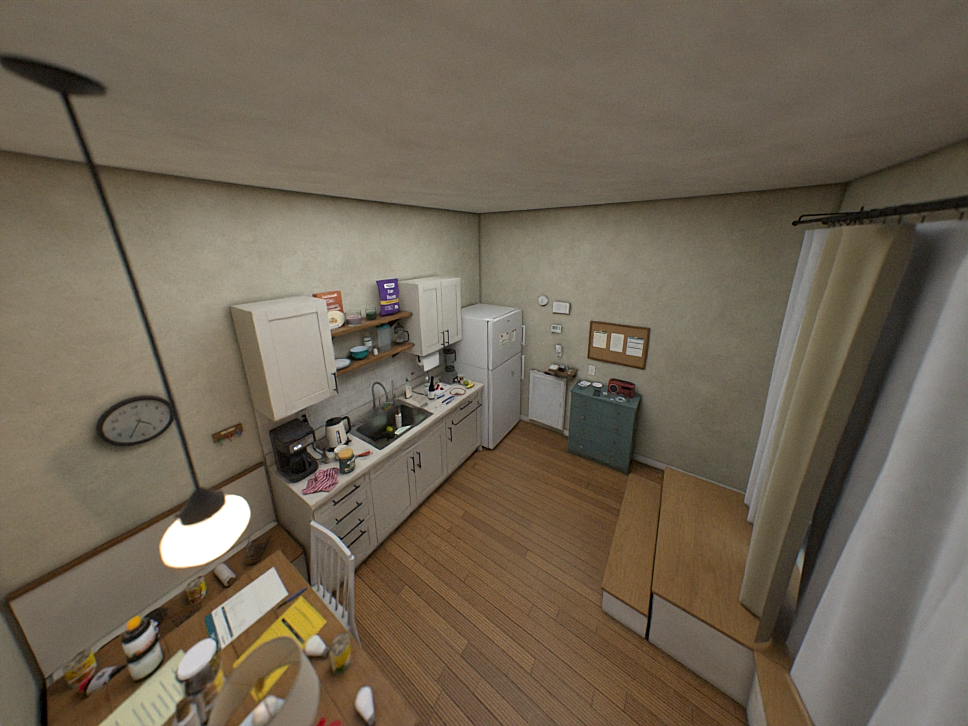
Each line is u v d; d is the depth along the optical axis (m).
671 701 1.758
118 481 1.669
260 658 1.049
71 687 1.554
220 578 1.920
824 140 1.216
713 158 1.416
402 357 3.200
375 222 2.720
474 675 1.845
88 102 0.824
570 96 0.766
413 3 0.467
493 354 3.389
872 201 1.893
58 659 1.615
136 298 0.823
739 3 0.489
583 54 0.597
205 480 1.968
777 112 0.917
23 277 1.367
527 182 1.893
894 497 1.065
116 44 0.583
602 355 3.482
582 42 0.562
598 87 0.725
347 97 0.760
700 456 3.161
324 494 1.994
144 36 0.557
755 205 2.523
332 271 2.454
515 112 0.854
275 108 0.825
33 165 1.355
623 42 0.566
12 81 0.741
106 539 1.672
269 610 1.531
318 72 0.651
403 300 2.975
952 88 0.843
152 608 1.828
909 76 0.759
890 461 1.071
